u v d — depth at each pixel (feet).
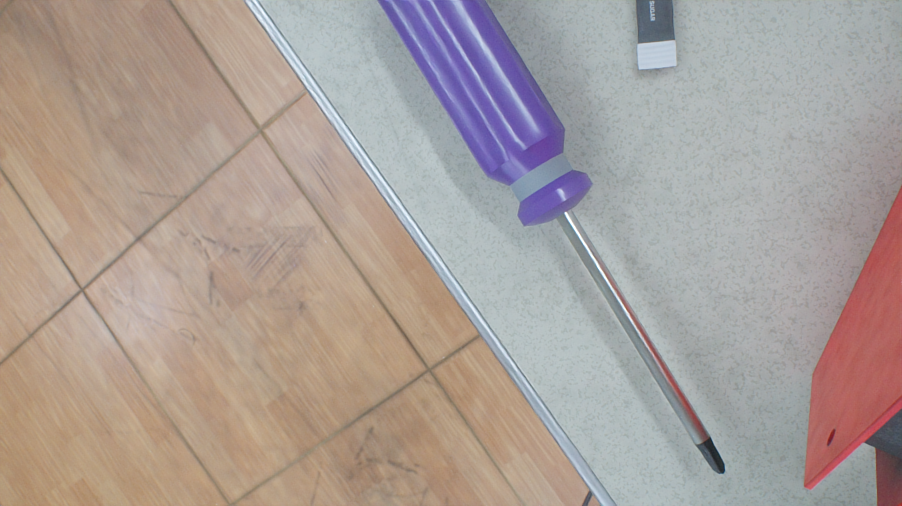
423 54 0.942
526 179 0.932
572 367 1.033
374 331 4.013
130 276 4.361
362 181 3.906
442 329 3.913
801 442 0.970
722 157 0.944
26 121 4.392
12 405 4.737
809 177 0.921
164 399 4.426
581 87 0.976
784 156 0.925
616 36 0.955
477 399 3.920
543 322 1.035
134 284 4.362
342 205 3.955
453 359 3.922
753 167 0.936
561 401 1.044
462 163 1.031
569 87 0.980
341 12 1.044
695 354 0.988
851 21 0.884
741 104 0.929
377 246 3.938
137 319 4.392
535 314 1.036
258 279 4.147
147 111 4.173
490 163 0.939
